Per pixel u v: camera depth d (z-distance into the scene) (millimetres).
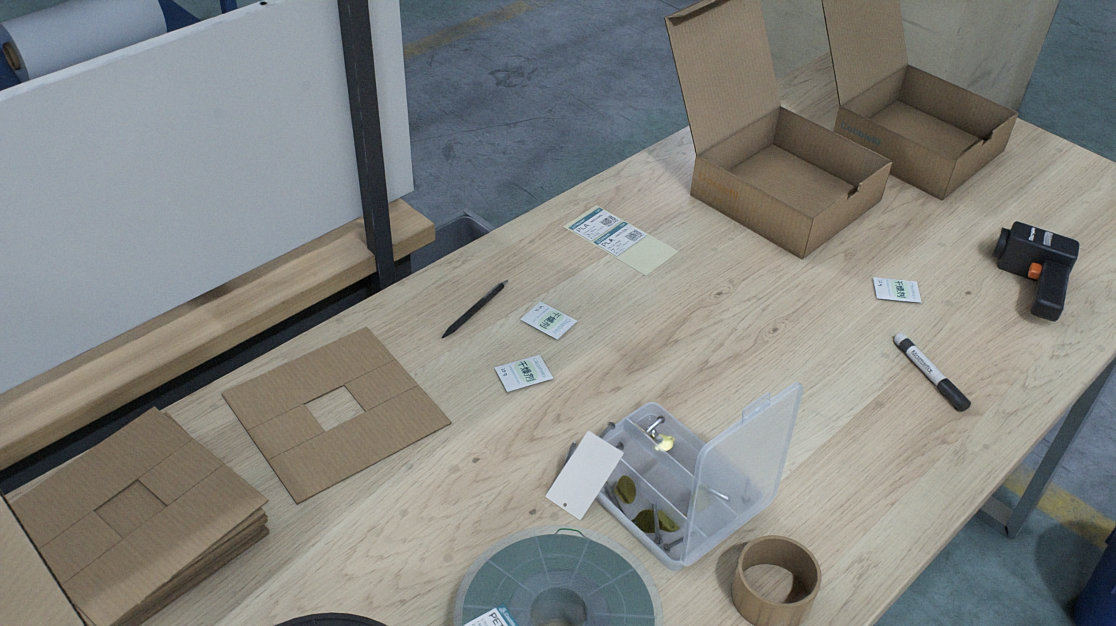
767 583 1058
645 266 1434
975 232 1517
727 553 1084
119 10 3064
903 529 1113
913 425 1227
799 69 1868
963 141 1699
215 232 1296
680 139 1680
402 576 1052
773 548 1055
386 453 1168
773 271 1435
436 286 1390
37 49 2931
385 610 1022
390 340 1310
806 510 1129
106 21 3042
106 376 1302
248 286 1439
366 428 1195
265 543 1076
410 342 1308
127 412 1388
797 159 1641
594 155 3162
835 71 1607
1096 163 1669
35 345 1192
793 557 1052
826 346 1325
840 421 1229
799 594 1049
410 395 1236
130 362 1322
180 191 1225
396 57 1356
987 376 1292
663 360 1297
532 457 1174
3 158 1047
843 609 1037
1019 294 1414
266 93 1239
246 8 1170
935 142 1693
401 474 1150
